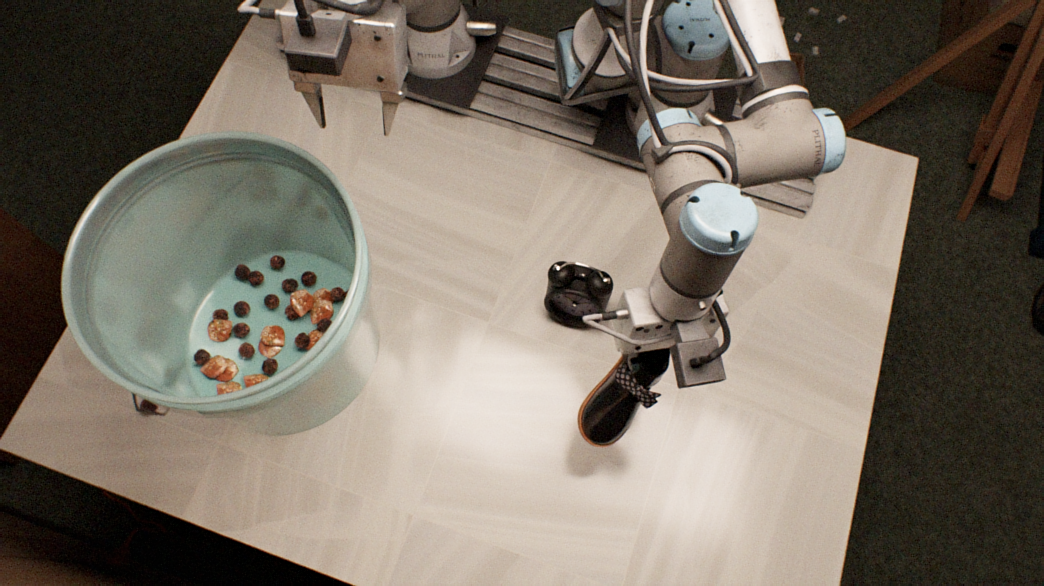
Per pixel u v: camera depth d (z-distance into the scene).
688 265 0.682
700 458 1.026
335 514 0.993
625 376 0.855
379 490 1.005
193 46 2.299
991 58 2.154
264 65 1.242
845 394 1.061
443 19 1.097
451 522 0.992
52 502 1.820
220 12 2.346
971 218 2.132
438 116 1.212
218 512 0.991
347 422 1.036
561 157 1.189
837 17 2.376
